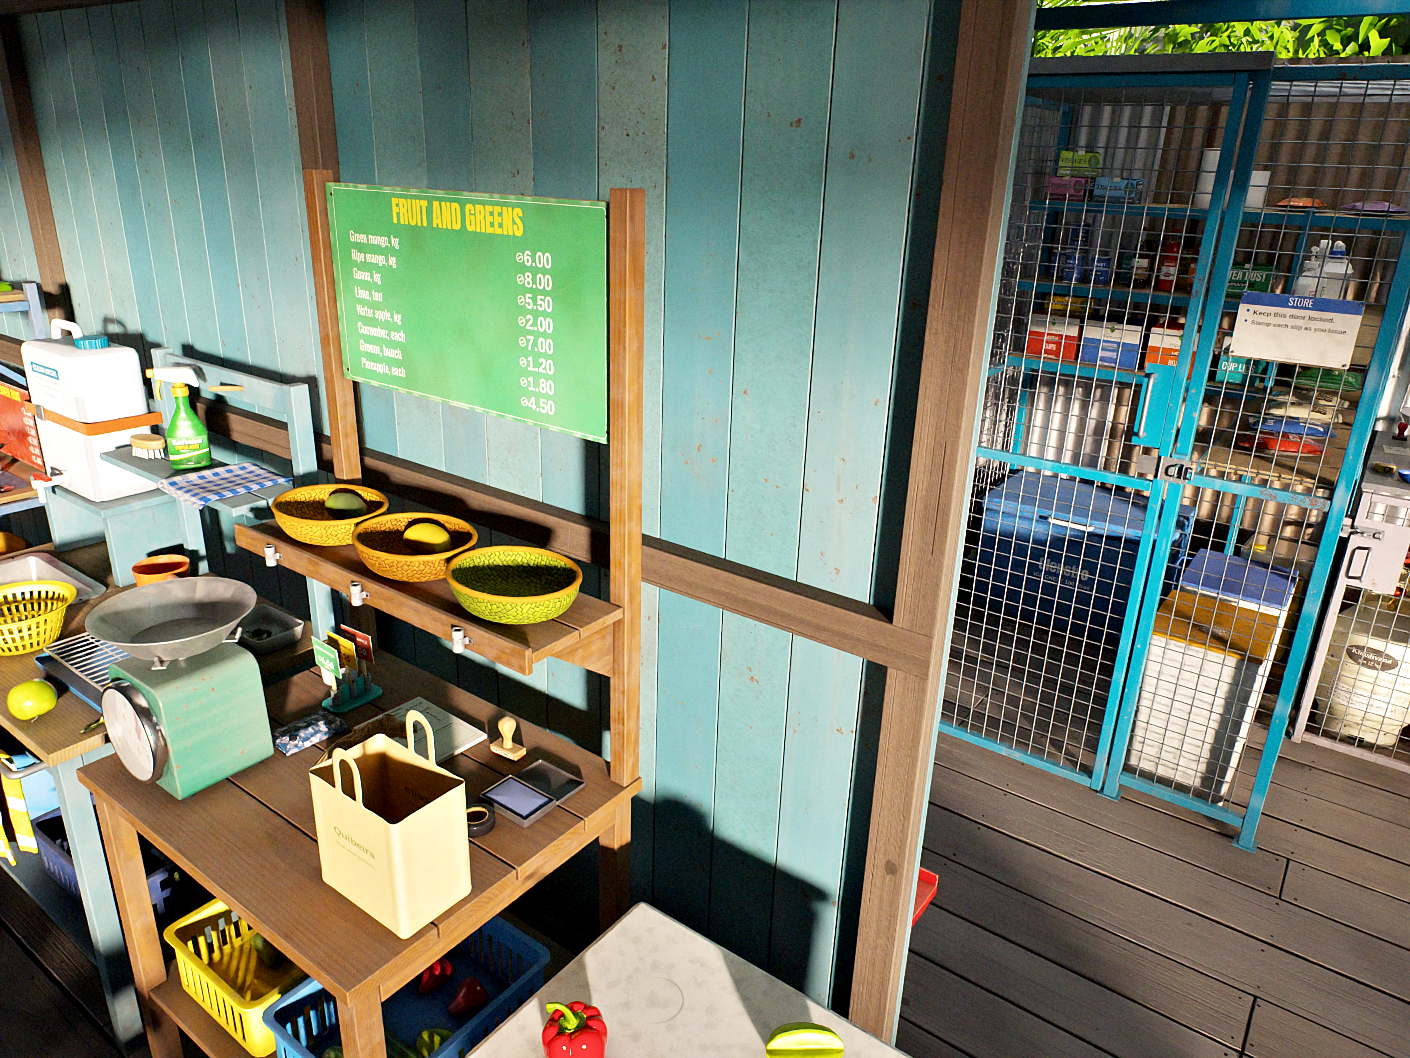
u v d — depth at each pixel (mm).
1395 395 3526
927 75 1225
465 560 1584
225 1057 1698
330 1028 1730
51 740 1784
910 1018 2183
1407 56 3249
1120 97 3466
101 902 1902
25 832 1887
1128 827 2838
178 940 1775
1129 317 3845
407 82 1786
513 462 1890
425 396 1742
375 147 1886
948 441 1292
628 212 1340
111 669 1611
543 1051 1293
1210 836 2811
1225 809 2790
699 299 1525
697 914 1921
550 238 1462
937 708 1466
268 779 1663
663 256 1546
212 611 1691
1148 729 2949
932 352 1272
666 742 1842
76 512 2591
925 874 1815
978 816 2864
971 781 3025
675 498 1665
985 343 1272
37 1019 2110
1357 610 3054
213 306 2403
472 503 1927
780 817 1717
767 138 1381
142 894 1770
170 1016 1789
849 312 1377
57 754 1753
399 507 2158
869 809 1593
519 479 1893
